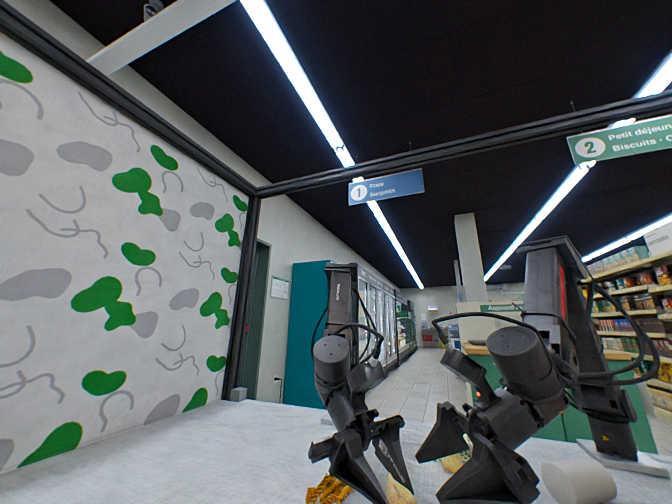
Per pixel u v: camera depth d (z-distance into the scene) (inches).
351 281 25.59
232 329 35.86
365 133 97.14
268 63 71.16
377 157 111.04
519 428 11.51
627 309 124.11
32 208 19.27
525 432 11.52
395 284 458.61
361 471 11.84
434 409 124.77
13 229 18.29
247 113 88.02
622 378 51.73
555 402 11.86
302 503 14.03
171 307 28.44
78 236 21.60
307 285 133.64
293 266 140.49
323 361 14.94
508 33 63.75
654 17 60.38
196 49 67.57
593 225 186.09
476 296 150.18
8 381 17.40
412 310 406.15
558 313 15.24
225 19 60.92
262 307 115.19
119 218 24.58
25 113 19.43
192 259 31.50
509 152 107.63
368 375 13.55
